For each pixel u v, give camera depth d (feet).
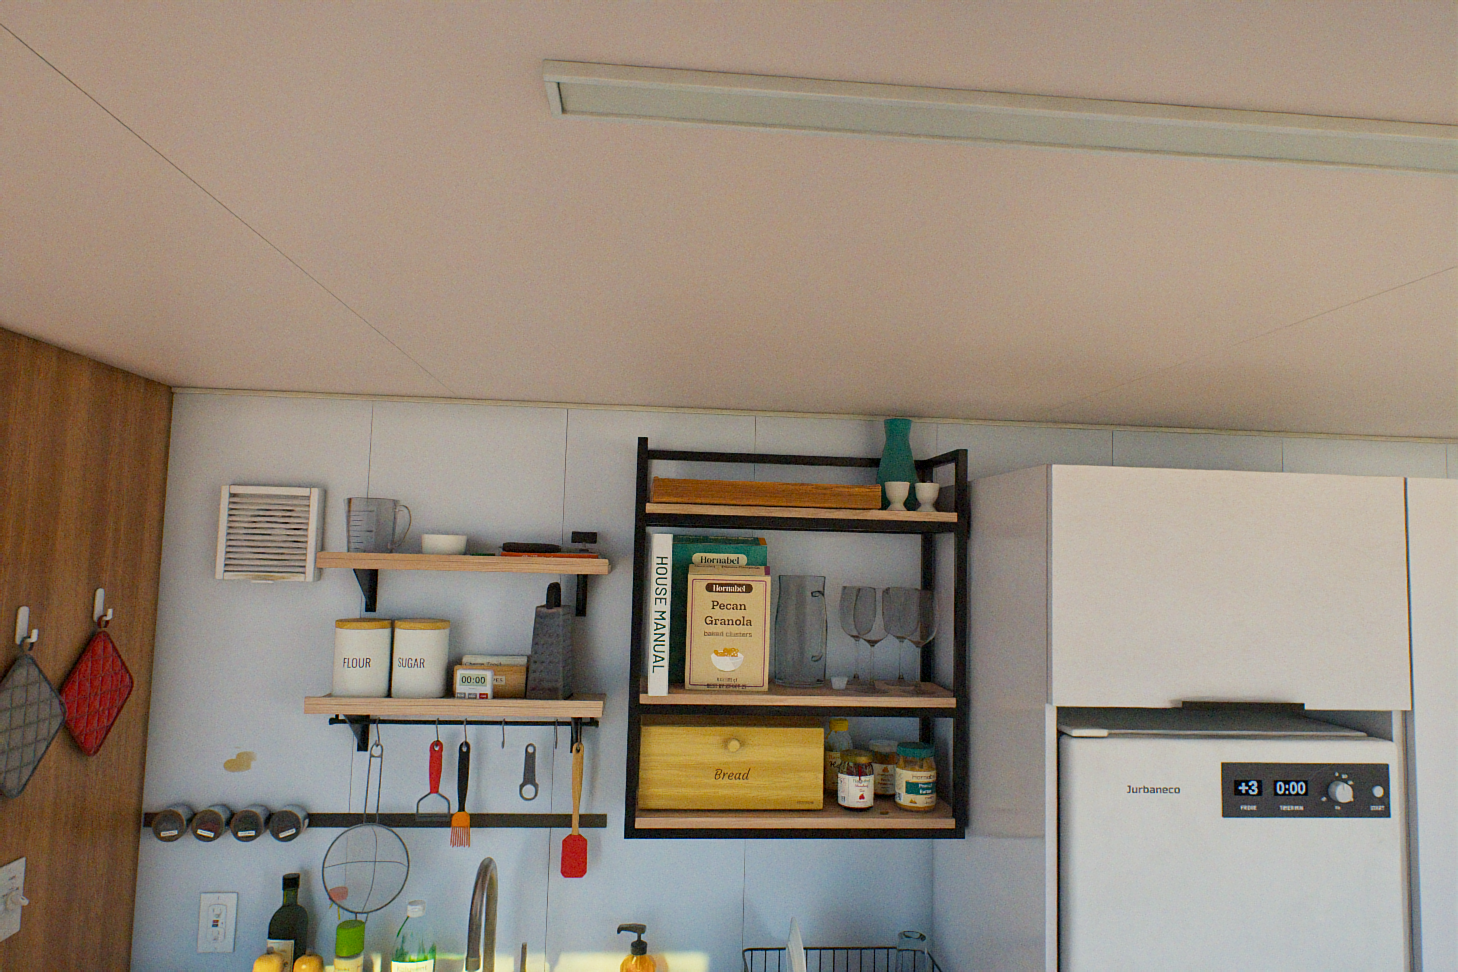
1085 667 4.624
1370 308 3.564
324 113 2.181
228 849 5.977
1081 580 4.657
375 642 5.781
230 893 5.942
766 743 5.695
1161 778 4.588
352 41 1.866
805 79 1.959
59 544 5.025
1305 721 5.240
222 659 6.064
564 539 6.321
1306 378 4.901
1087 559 4.668
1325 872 4.625
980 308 3.713
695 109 2.059
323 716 6.092
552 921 6.120
